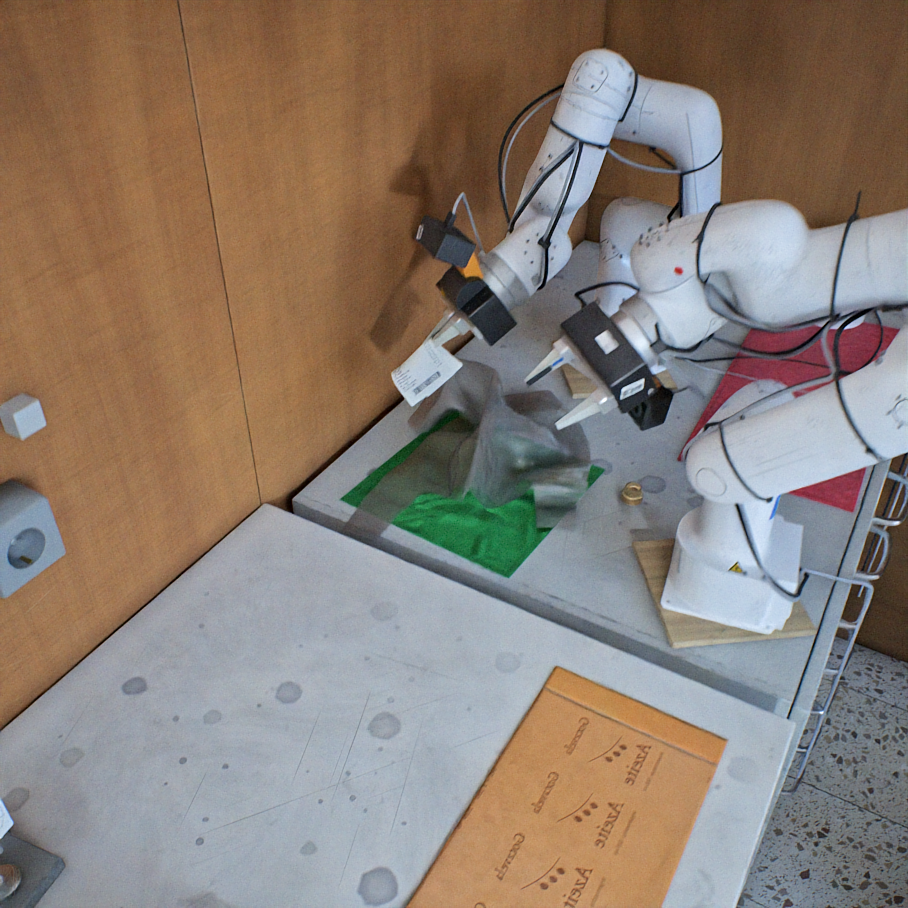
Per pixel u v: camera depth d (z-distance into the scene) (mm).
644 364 894
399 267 1335
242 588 1083
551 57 1562
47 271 808
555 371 1512
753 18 1586
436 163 1336
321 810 851
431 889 789
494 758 896
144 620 1041
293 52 998
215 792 866
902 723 2001
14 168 750
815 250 809
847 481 1272
